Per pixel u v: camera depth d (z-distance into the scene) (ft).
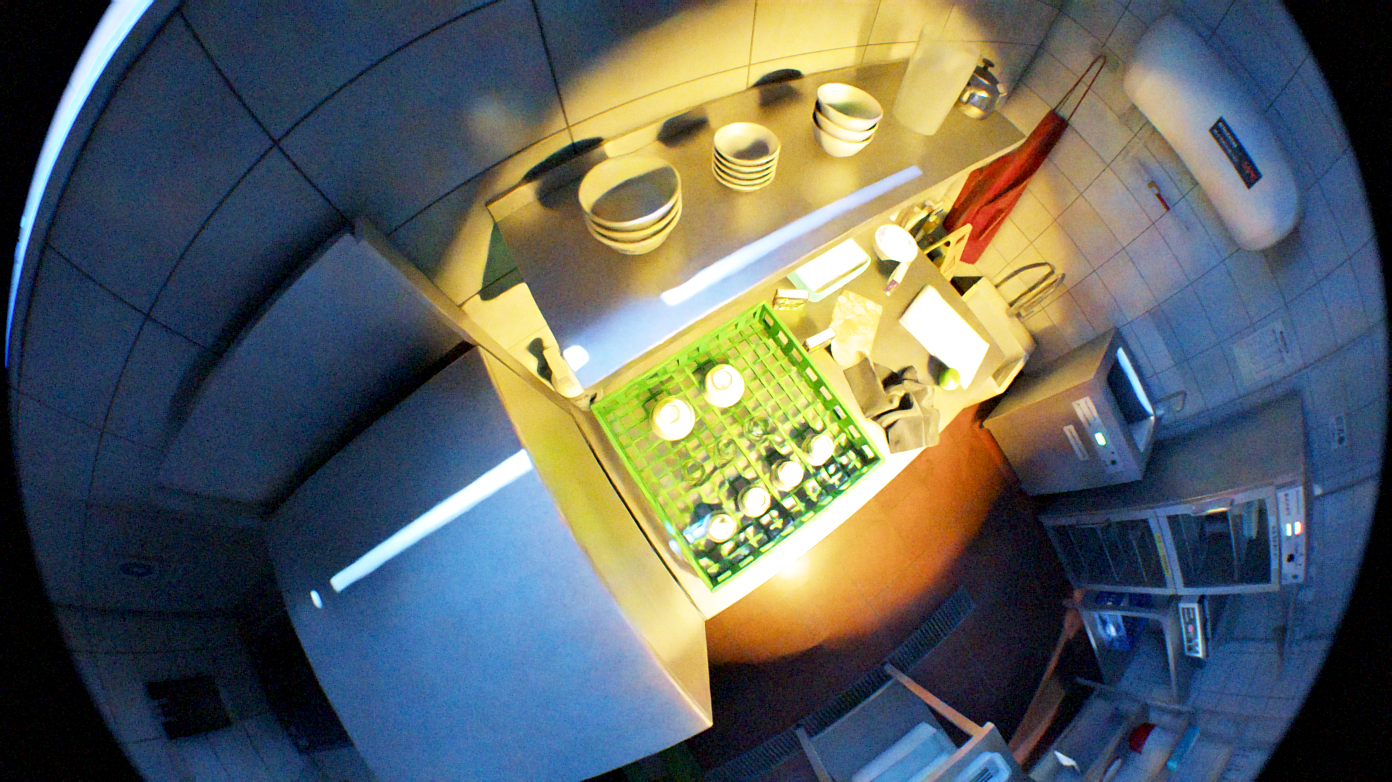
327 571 1.252
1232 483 1.393
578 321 1.393
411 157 1.055
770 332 3.345
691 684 1.332
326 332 1.086
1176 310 2.545
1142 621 3.227
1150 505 2.721
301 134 0.660
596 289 1.437
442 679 1.144
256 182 0.627
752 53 1.529
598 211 1.348
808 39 1.577
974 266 5.934
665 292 1.433
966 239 5.221
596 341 1.367
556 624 1.281
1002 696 4.165
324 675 1.028
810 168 1.672
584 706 1.160
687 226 1.537
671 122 1.657
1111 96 2.102
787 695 4.556
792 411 3.200
